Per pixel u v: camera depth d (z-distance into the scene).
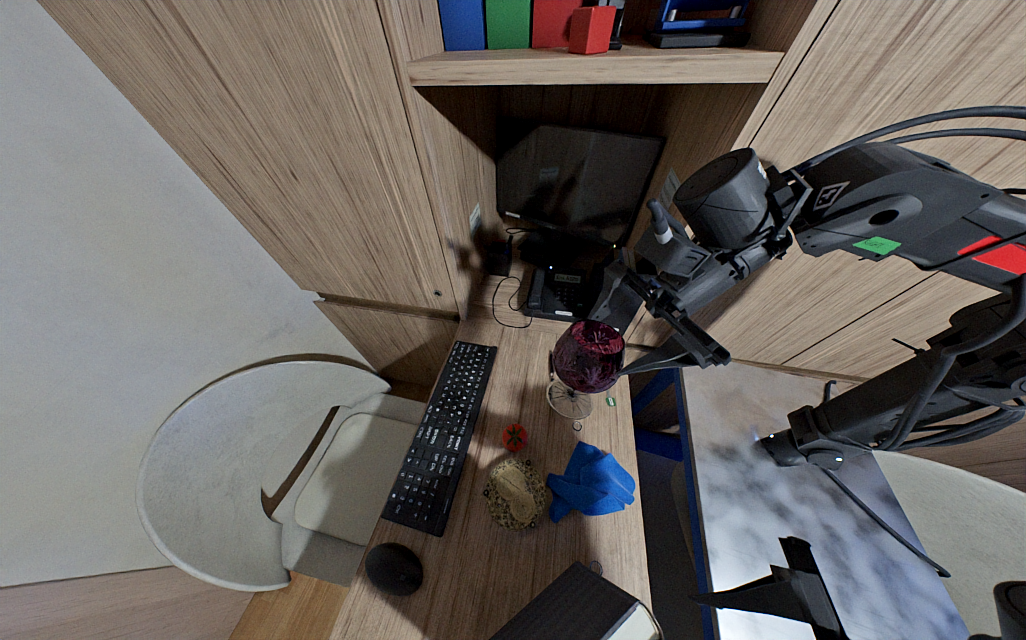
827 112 0.307
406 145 0.439
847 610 0.375
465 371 0.672
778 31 0.298
